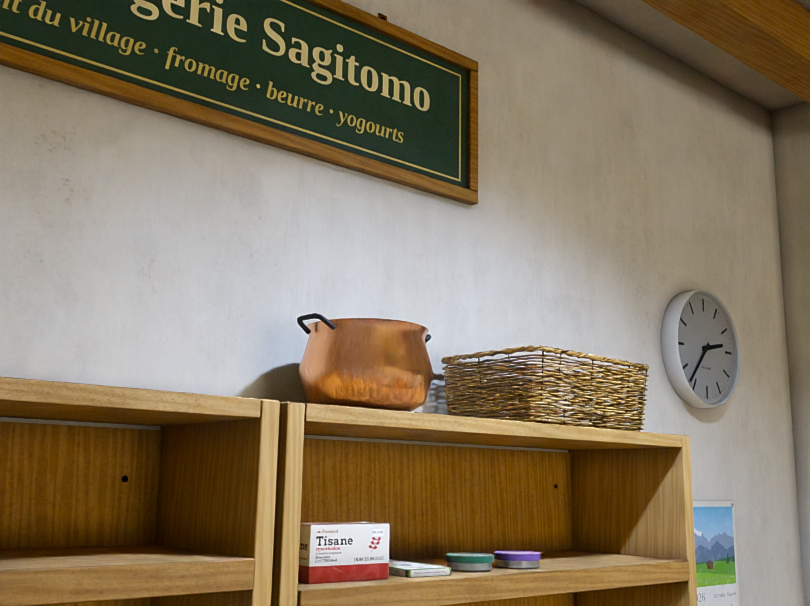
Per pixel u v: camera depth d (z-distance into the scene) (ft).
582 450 6.099
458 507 5.406
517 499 5.754
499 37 6.358
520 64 6.472
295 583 3.575
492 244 6.000
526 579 4.427
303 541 3.848
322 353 4.288
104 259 4.200
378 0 5.621
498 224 6.068
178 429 4.110
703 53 7.844
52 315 4.004
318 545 3.828
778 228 8.783
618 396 5.292
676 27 7.410
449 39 6.007
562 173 6.618
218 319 4.553
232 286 4.634
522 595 4.393
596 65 7.109
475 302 5.812
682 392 7.150
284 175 4.952
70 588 2.988
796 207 8.673
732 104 8.519
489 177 6.076
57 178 4.107
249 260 4.725
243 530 3.559
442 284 5.638
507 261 6.075
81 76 4.177
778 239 8.751
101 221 4.217
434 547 5.236
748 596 7.477
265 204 4.842
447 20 6.020
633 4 7.068
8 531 3.719
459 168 5.844
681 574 5.296
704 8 6.242
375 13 5.587
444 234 5.713
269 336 4.740
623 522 5.768
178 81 4.558
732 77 8.292
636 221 7.169
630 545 5.703
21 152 4.016
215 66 4.717
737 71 8.171
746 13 6.351
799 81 7.331
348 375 4.202
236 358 4.590
